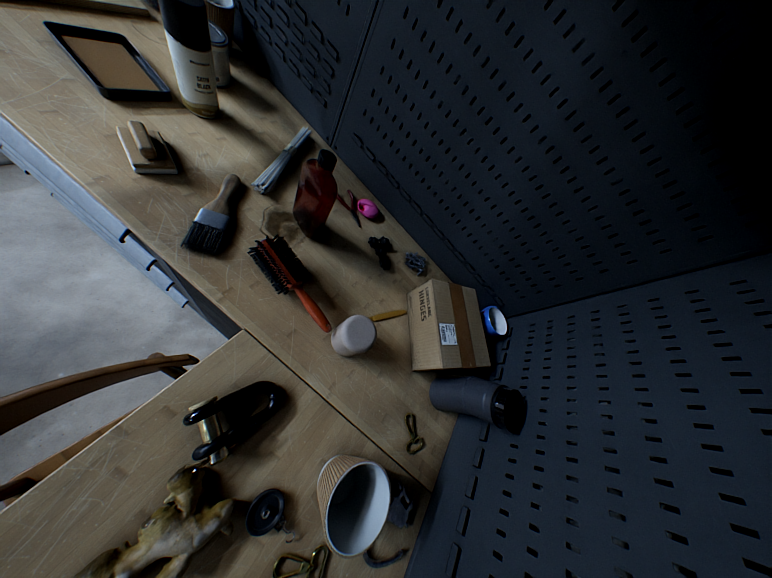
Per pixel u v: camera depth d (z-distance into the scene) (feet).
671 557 0.752
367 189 2.349
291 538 1.094
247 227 1.533
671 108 1.086
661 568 0.750
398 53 1.508
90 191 1.168
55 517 0.795
